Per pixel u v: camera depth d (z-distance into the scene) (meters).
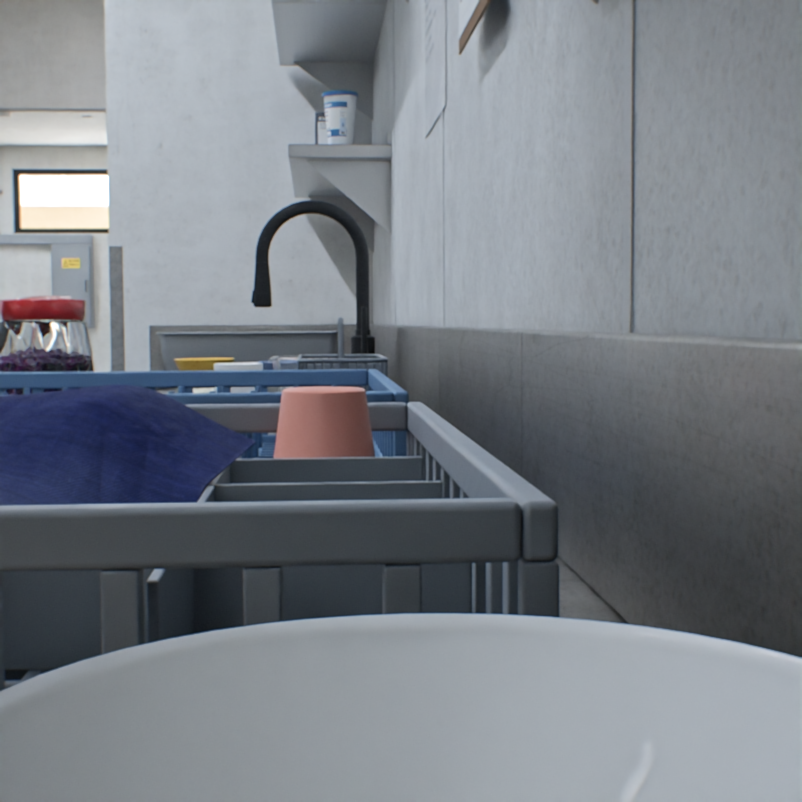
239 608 0.525
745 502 0.469
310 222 3.837
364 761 0.237
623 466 0.654
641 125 0.705
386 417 0.884
